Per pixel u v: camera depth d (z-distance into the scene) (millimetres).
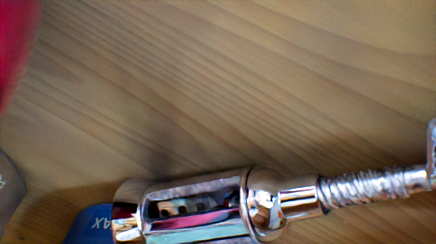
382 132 204
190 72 210
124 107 238
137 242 239
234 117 222
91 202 311
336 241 268
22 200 335
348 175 228
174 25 195
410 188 200
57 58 226
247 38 189
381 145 209
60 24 211
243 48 193
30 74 240
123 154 265
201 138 238
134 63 215
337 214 251
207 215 224
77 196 311
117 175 281
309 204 213
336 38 179
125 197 245
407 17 165
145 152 259
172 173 265
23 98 255
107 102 239
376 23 170
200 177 237
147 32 201
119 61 217
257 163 240
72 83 236
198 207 240
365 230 254
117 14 199
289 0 173
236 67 201
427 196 224
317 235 269
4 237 387
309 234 270
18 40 162
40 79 240
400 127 200
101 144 264
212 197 253
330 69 189
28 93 251
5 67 159
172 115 232
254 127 223
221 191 249
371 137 208
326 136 215
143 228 238
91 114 249
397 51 176
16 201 311
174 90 220
